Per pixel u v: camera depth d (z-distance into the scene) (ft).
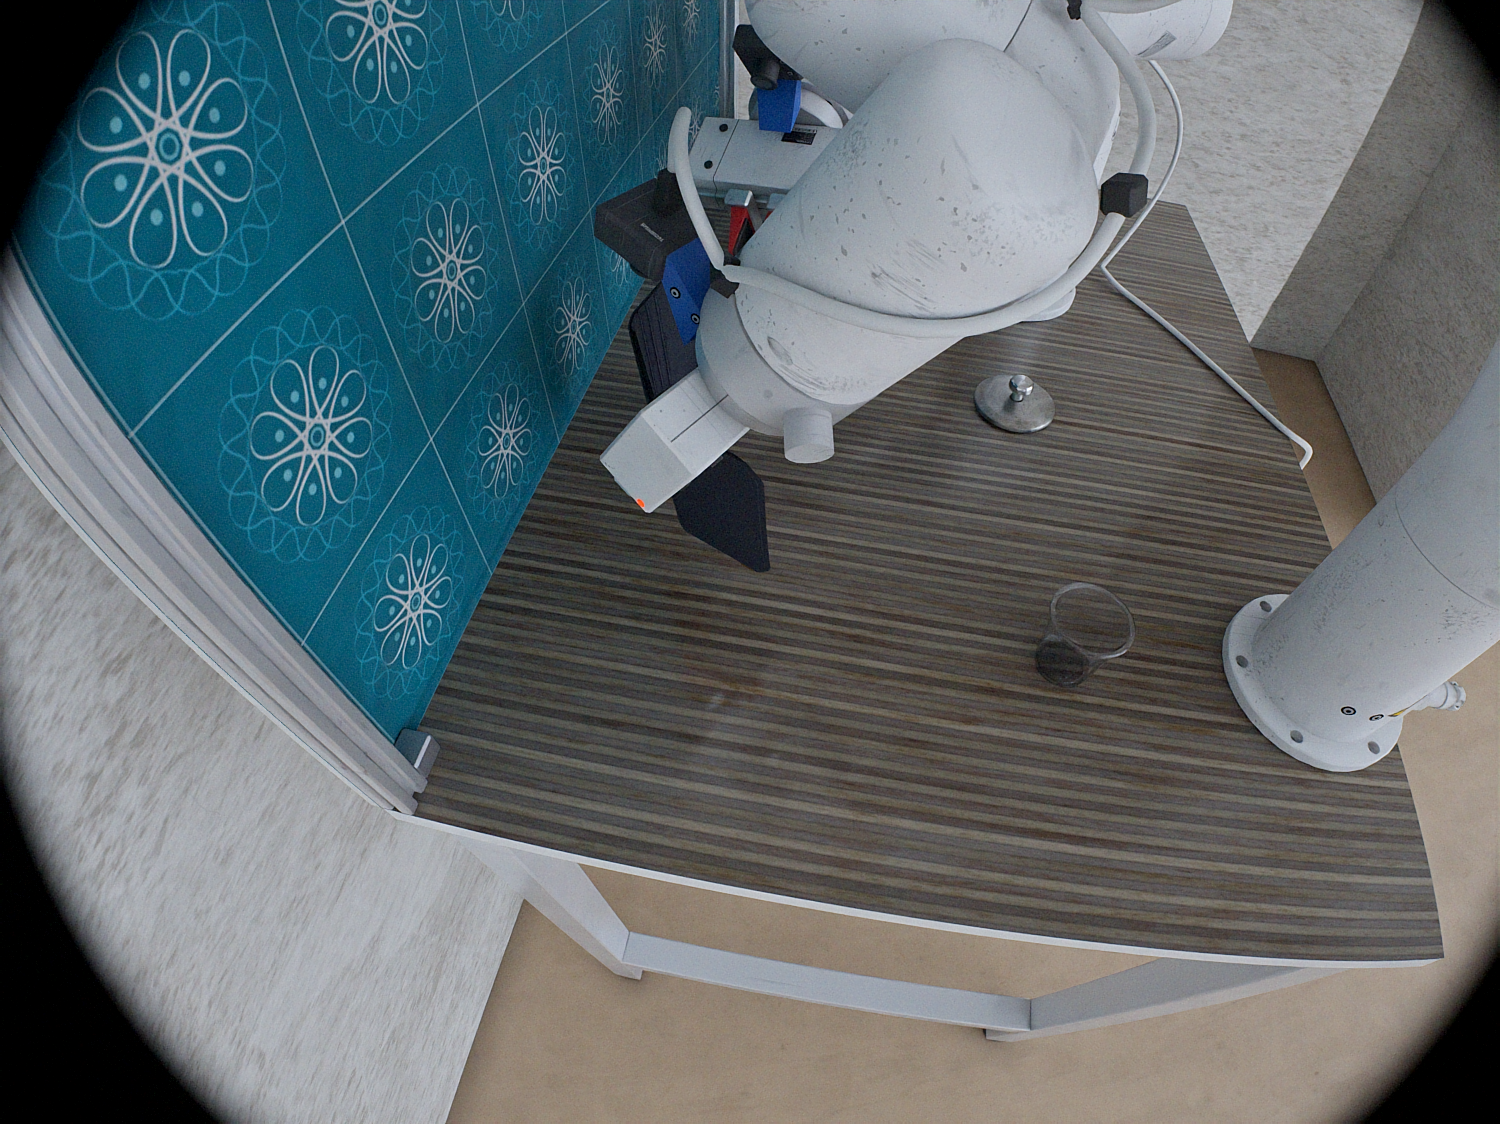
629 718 1.338
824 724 1.353
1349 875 1.198
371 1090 2.196
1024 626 1.516
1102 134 0.732
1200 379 2.099
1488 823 3.892
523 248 1.422
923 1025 3.244
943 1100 3.040
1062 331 2.203
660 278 0.944
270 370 0.819
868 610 1.519
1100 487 1.787
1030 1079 3.101
